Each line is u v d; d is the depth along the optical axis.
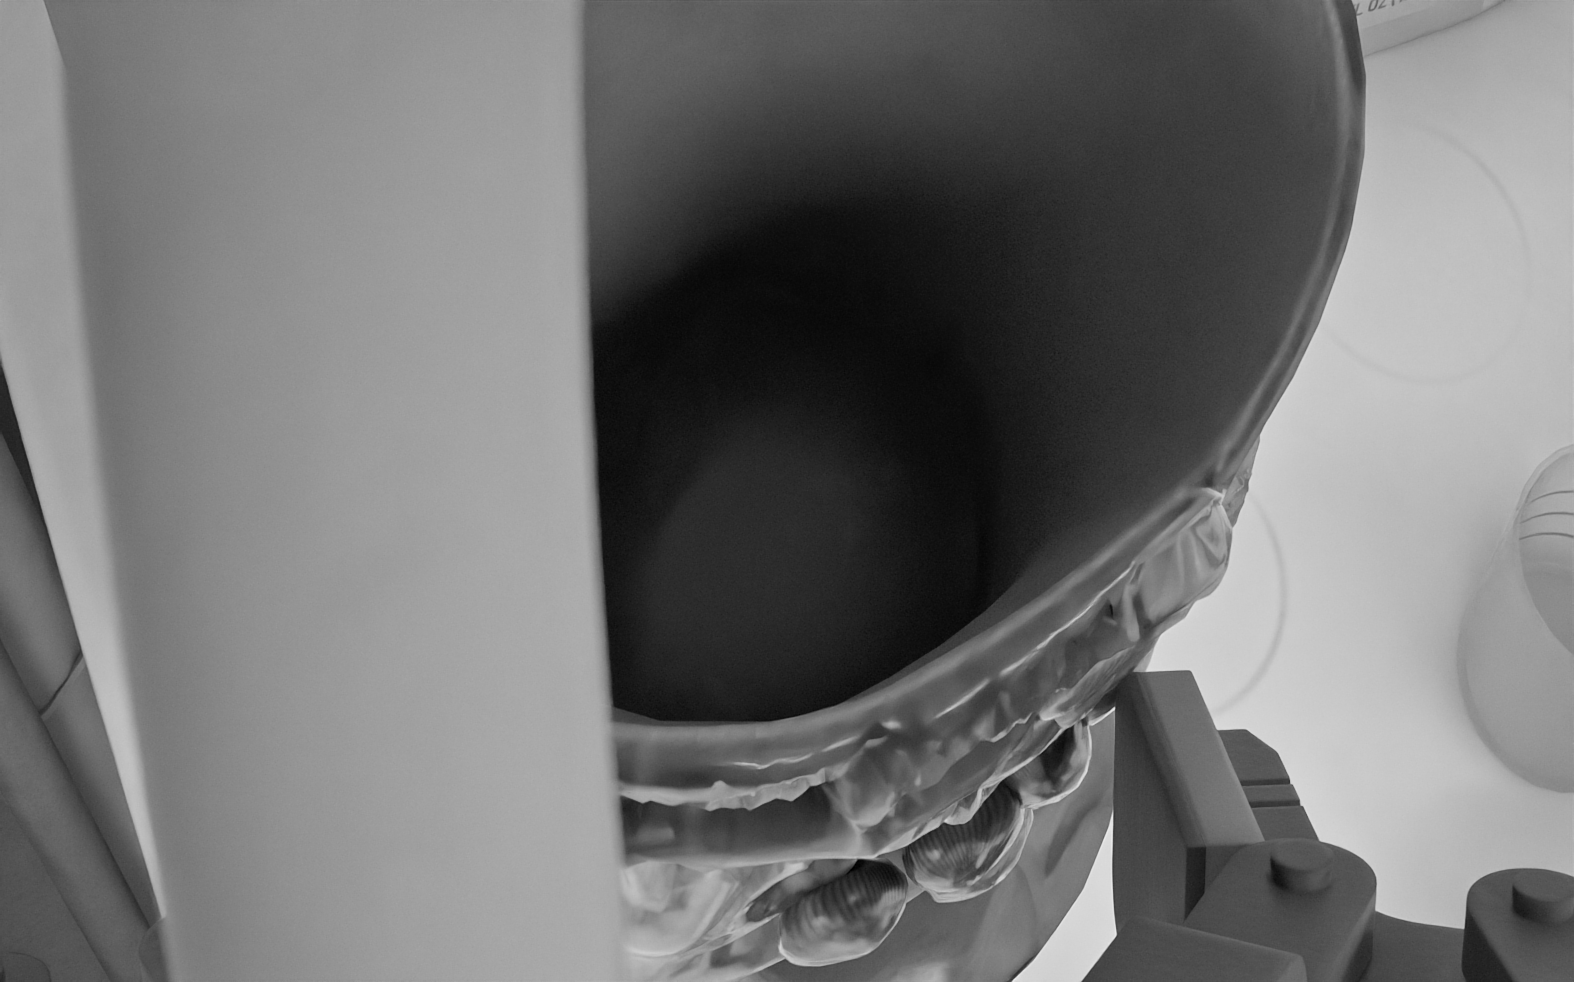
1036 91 0.207
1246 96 0.193
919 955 0.295
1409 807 0.525
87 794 0.865
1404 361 0.560
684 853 0.164
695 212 0.230
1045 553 0.199
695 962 0.230
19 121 0.548
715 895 0.193
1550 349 0.566
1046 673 0.159
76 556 0.515
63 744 0.830
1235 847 0.180
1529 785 0.530
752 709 0.269
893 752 0.156
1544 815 0.528
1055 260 0.215
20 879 1.163
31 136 0.547
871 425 0.269
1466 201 0.576
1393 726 0.531
